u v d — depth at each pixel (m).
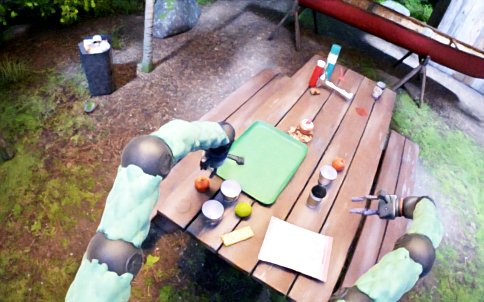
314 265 0.938
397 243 0.540
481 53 3.007
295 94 1.730
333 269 0.986
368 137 1.553
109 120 2.399
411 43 3.072
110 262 0.421
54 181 1.888
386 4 6.015
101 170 2.027
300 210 1.153
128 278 0.435
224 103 2.082
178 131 0.581
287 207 1.155
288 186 1.231
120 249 0.435
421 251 0.491
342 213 1.168
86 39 2.445
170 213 1.061
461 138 3.095
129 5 4.116
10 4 4.033
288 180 1.222
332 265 0.997
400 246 0.527
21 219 1.633
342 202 1.209
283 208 1.149
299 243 0.978
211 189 1.164
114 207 0.460
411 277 0.479
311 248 0.974
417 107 3.383
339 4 3.240
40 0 2.579
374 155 1.455
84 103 2.508
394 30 3.070
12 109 2.322
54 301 1.345
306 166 1.327
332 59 1.835
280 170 1.285
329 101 1.739
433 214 0.626
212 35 3.814
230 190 1.139
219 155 0.897
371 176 1.343
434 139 2.950
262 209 1.132
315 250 0.973
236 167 1.261
